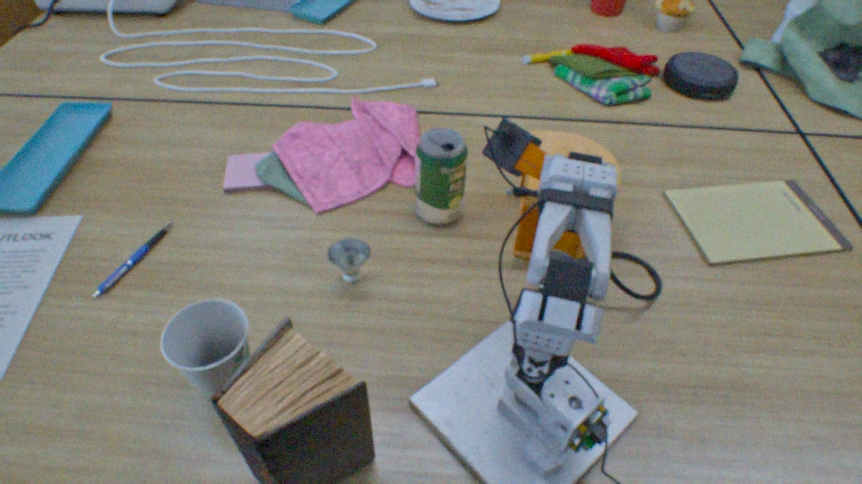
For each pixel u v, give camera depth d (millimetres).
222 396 414
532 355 508
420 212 737
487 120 921
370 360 605
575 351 615
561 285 362
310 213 764
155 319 639
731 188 798
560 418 477
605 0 1173
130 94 970
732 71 978
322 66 1031
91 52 1075
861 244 733
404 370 597
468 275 689
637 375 594
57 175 787
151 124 907
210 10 1206
